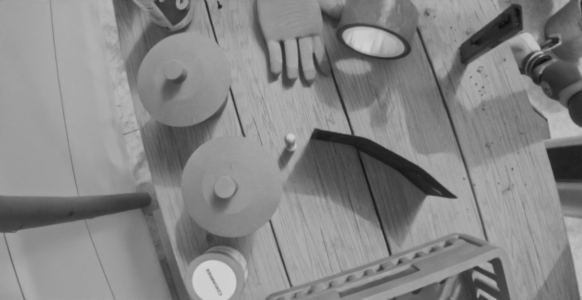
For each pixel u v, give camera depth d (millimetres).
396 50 463
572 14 1127
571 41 1188
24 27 722
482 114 491
